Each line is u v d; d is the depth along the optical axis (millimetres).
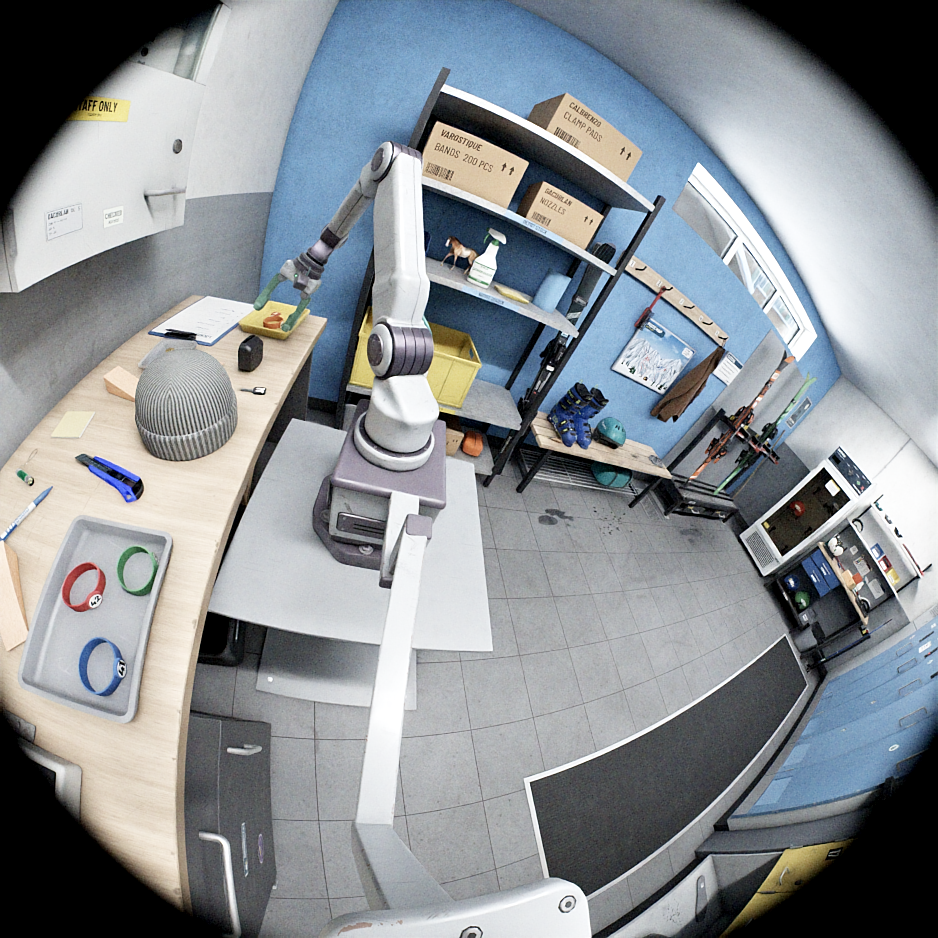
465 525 715
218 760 286
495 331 1766
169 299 639
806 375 2345
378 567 545
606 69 742
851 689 1173
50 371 282
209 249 747
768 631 2199
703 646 1780
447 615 545
